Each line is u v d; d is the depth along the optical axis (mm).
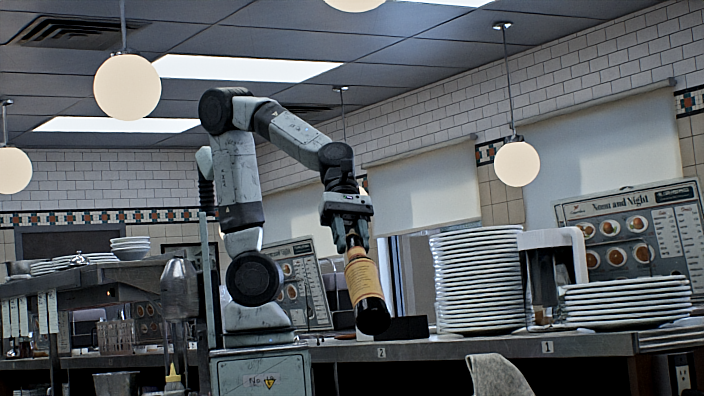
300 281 3441
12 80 7060
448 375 3382
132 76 5202
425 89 8334
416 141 8436
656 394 2285
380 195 8794
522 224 7496
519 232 2874
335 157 2314
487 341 2645
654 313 2314
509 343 2582
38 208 9559
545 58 7284
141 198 10044
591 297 2390
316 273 3353
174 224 10175
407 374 3314
